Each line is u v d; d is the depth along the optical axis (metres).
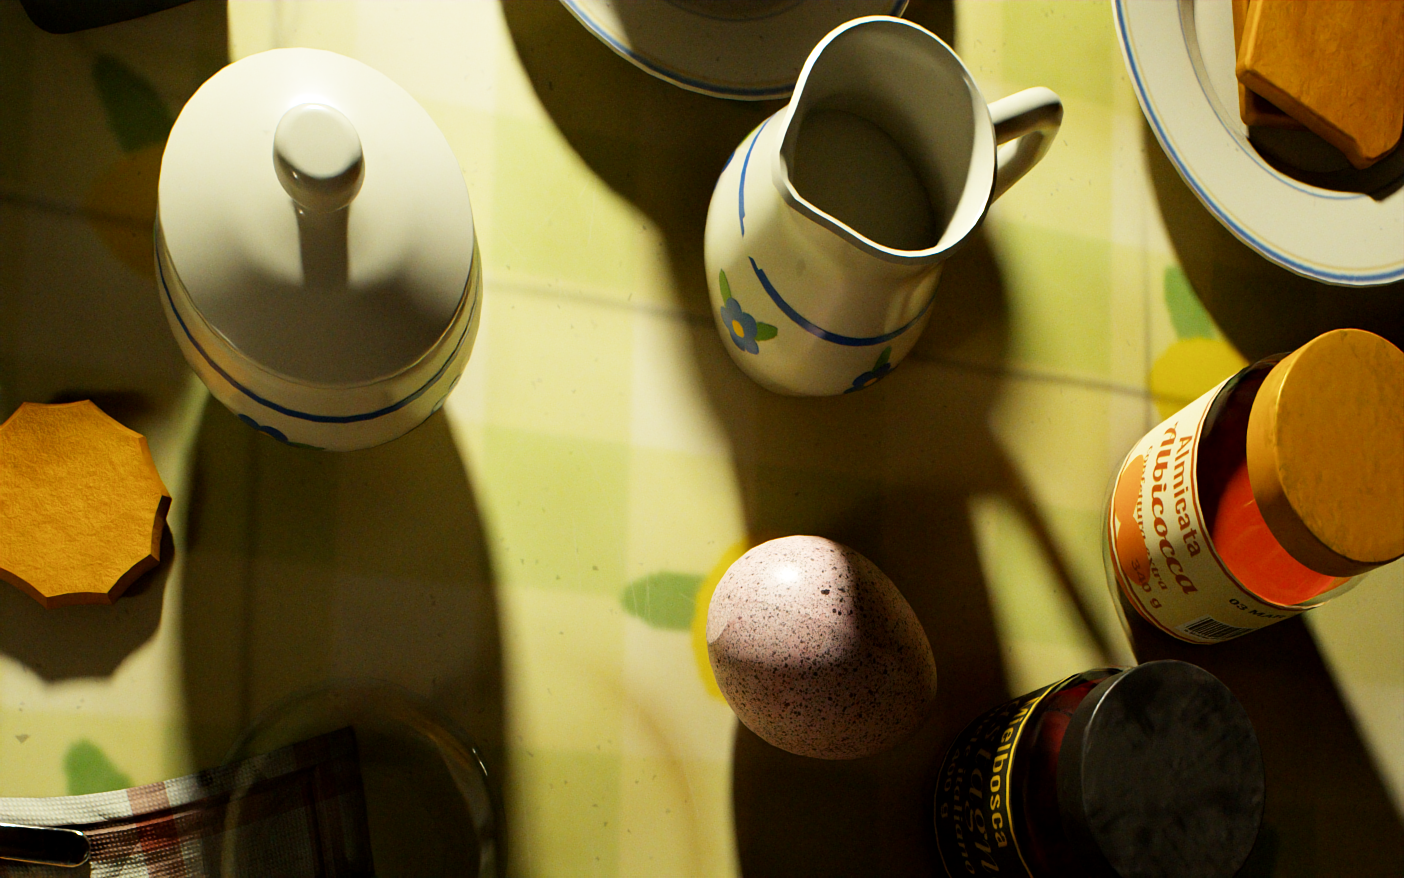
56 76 0.411
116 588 0.402
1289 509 0.419
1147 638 0.515
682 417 0.465
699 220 0.470
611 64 0.463
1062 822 0.396
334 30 0.436
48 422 0.397
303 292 0.355
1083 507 0.509
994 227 0.504
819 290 0.405
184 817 0.411
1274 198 0.521
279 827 0.419
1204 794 0.395
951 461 0.494
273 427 0.384
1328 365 0.424
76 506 0.399
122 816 0.406
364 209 0.357
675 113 0.469
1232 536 0.462
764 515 0.472
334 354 0.362
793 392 0.453
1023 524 0.502
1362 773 0.541
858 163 0.429
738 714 0.437
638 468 0.459
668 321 0.465
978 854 0.444
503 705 0.442
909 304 0.415
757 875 0.465
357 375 0.365
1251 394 0.467
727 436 0.469
